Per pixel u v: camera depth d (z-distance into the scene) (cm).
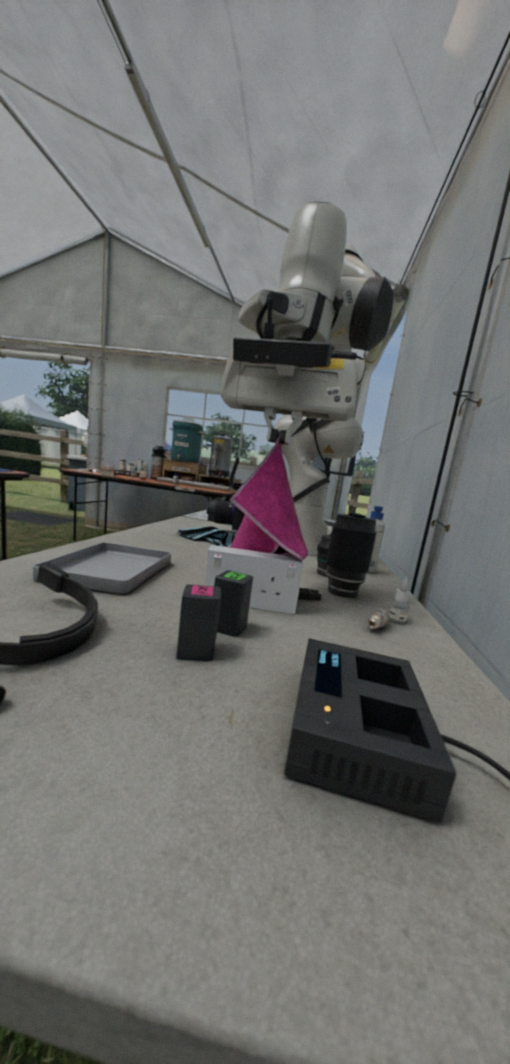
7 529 358.4
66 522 434.7
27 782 20.2
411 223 160.9
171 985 13.1
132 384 388.9
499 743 29.2
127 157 229.1
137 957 13.7
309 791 22.2
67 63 180.3
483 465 68.1
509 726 31.7
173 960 13.8
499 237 78.5
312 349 39.8
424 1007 13.4
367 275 60.6
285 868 17.6
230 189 204.4
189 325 372.3
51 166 293.6
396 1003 13.4
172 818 19.3
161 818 19.2
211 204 229.7
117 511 420.8
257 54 127.3
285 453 94.4
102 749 23.2
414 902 16.9
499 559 57.5
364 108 125.2
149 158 218.5
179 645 34.7
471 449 75.0
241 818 19.8
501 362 67.7
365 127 131.1
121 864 16.8
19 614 39.8
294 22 112.5
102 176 270.7
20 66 202.0
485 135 97.5
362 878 17.6
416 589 94.8
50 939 13.9
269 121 149.4
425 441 108.4
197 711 28.0
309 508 92.8
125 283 373.5
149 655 35.1
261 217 212.0
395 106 119.6
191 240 292.7
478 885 18.0
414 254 177.8
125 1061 13.2
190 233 282.5
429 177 136.7
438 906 16.9
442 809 20.7
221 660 36.0
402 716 26.1
